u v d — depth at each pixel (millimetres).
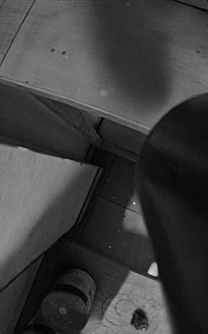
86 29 151
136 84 141
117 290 695
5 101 266
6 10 167
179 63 136
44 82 154
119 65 144
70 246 734
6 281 337
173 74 137
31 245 403
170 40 138
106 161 949
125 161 934
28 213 325
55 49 154
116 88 143
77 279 628
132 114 141
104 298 701
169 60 138
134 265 899
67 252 735
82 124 478
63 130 522
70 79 150
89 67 148
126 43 144
